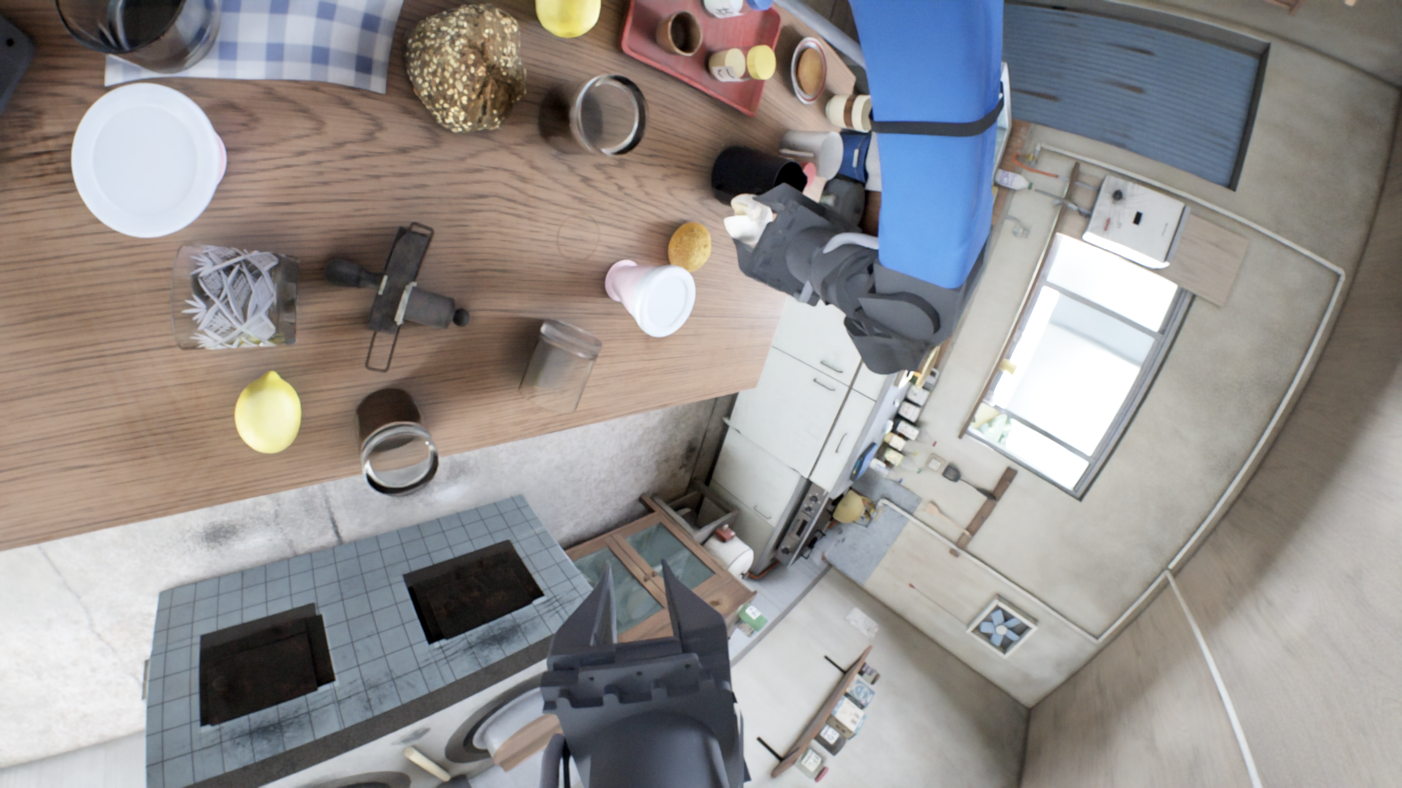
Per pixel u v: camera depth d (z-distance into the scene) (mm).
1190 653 816
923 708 1641
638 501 2129
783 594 2242
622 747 122
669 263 571
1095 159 1226
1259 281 816
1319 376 638
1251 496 861
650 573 1661
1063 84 1294
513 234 391
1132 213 1085
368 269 300
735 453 2301
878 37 119
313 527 910
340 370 318
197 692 461
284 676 603
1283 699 366
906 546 2183
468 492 1307
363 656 753
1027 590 1688
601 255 484
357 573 943
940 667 1897
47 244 91
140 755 458
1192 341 1069
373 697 680
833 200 1707
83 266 118
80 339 129
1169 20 808
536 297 448
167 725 365
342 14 181
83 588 390
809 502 2048
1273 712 374
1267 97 599
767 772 1287
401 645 824
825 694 1673
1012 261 1603
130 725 483
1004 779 1263
